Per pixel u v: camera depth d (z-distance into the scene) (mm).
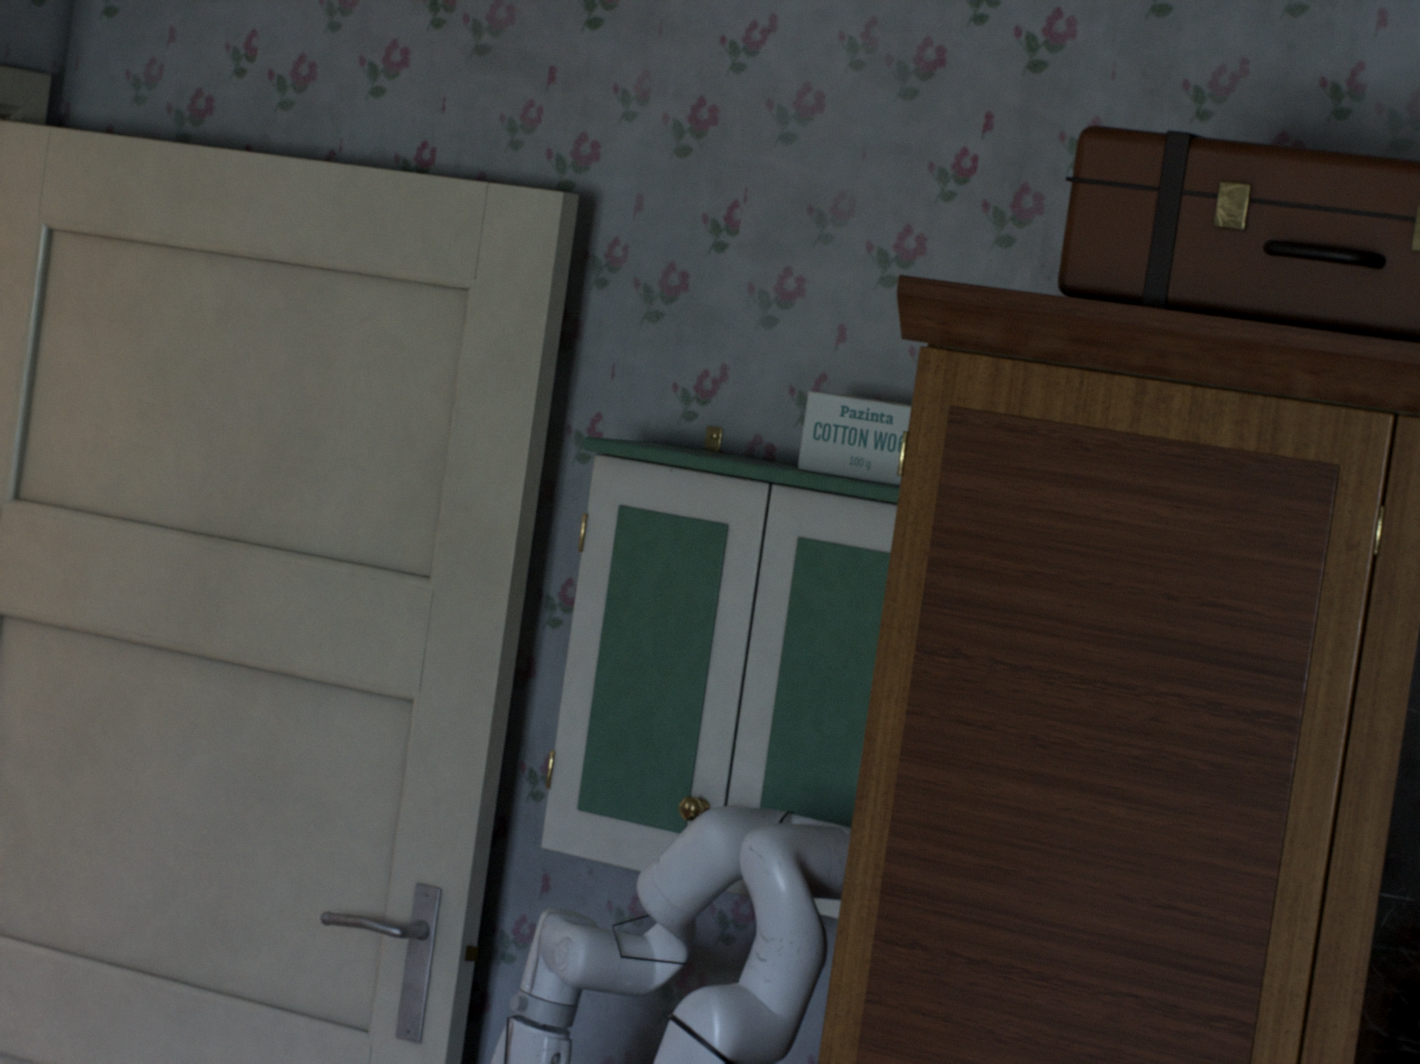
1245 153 4147
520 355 5142
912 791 4283
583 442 5233
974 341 4246
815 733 4827
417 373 5245
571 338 5247
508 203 5155
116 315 5504
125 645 5488
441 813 5195
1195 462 4106
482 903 5307
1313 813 4029
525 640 5278
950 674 4260
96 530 5496
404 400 5255
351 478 5297
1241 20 4724
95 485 5519
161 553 5437
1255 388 4069
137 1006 5447
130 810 5480
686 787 4928
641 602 4970
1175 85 4770
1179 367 4111
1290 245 4074
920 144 4962
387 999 5234
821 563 4827
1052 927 4186
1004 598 4226
